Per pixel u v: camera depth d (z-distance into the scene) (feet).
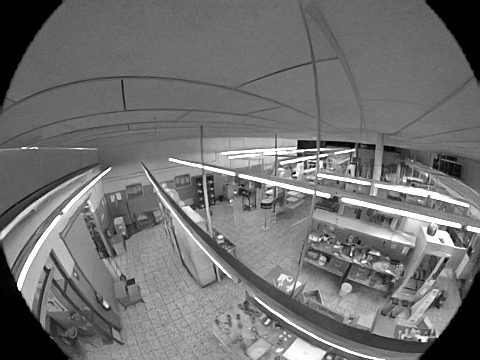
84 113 1.788
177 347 4.113
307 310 0.899
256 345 3.393
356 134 10.383
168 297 7.929
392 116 2.749
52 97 0.627
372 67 1.039
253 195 23.201
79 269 3.527
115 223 13.232
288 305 0.994
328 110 3.756
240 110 4.437
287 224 18.857
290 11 0.599
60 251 2.543
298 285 5.774
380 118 3.380
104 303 3.772
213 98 3.012
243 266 1.563
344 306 6.270
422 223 5.019
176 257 12.647
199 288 9.308
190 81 1.897
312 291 8.452
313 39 0.907
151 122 4.682
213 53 1.248
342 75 1.494
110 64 0.862
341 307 6.284
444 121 1.134
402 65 0.683
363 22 0.451
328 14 0.528
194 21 0.698
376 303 5.226
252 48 1.187
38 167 1.988
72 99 1.053
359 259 7.684
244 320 4.974
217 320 4.826
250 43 1.095
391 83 1.183
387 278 6.232
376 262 6.750
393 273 5.171
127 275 8.895
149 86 1.797
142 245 13.612
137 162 17.377
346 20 0.518
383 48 0.624
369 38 0.600
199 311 7.211
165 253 12.998
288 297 1.086
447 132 1.507
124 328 3.984
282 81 2.085
